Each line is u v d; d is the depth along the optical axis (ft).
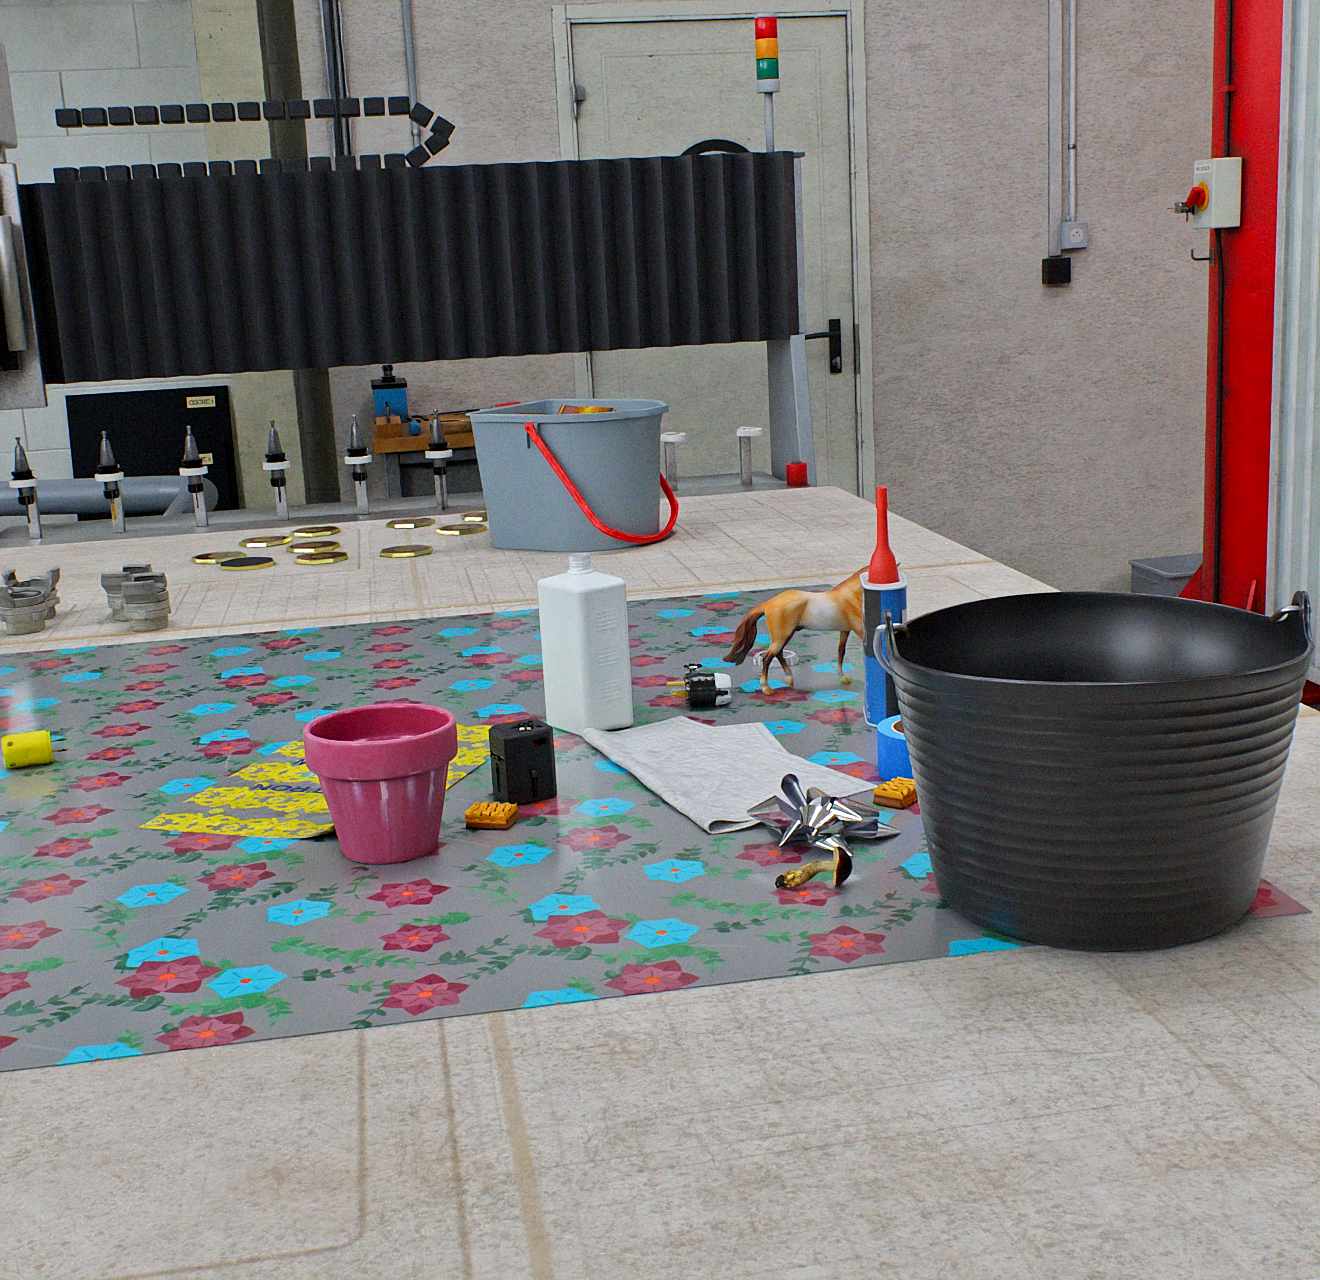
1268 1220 3.123
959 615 4.952
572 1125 3.592
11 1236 3.284
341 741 5.042
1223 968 4.183
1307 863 4.832
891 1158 3.399
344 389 17.969
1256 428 15.829
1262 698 4.103
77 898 5.042
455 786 5.925
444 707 6.977
